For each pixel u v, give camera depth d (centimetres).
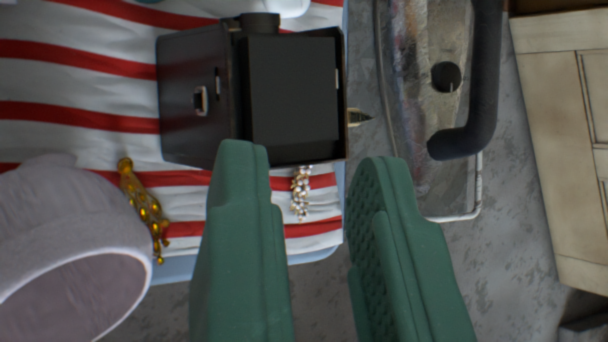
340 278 169.0
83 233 40.5
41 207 40.1
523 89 208.0
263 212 15.2
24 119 49.7
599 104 189.4
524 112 211.2
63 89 51.3
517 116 209.2
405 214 16.8
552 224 216.8
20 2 49.3
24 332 47.6
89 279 51.1
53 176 42.2
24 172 42.1
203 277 14.2
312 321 164.2
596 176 196.9
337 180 67.3
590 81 189.3
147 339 139.2
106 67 53.2
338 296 168.8
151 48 55.4
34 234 39.0
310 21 64.7
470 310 198.4
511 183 208.3
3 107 48.8
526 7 203.6
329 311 167.2
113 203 43.7
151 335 139.7
